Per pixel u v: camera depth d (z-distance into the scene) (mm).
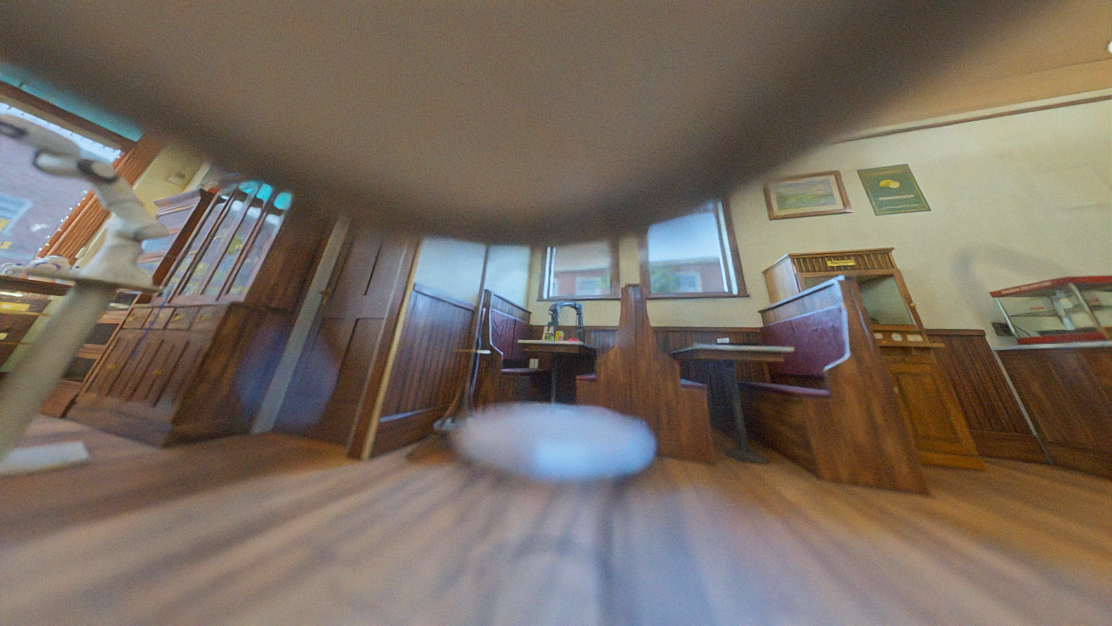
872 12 89
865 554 788
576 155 159
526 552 724
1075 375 424
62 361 1152
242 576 603
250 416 133
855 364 1425
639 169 167
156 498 882
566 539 785
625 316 1881
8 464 1033
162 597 97
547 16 95
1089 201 2191
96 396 1629
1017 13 88
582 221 224
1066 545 885
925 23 78
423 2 93
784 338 2127
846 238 2620
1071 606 639
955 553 814
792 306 2096
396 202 218
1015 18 89
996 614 606
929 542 862
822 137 118
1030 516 1068
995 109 2620
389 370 1426
